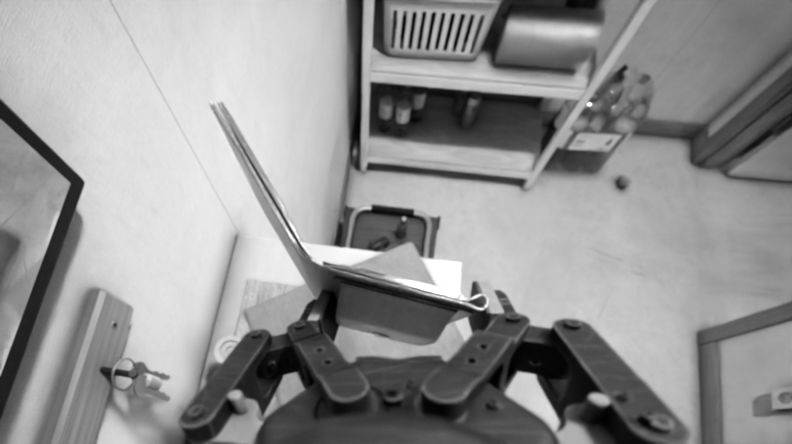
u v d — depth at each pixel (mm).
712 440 1230
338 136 1213
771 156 1360
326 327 154
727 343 1239
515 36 1136
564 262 1436
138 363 302
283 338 144
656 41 1221
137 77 285
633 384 88
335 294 166
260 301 488
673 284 1394
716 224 1437
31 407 237
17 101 200
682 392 1307
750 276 1386
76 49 230
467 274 1446
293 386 457
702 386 1297
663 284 1396
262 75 521
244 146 135
